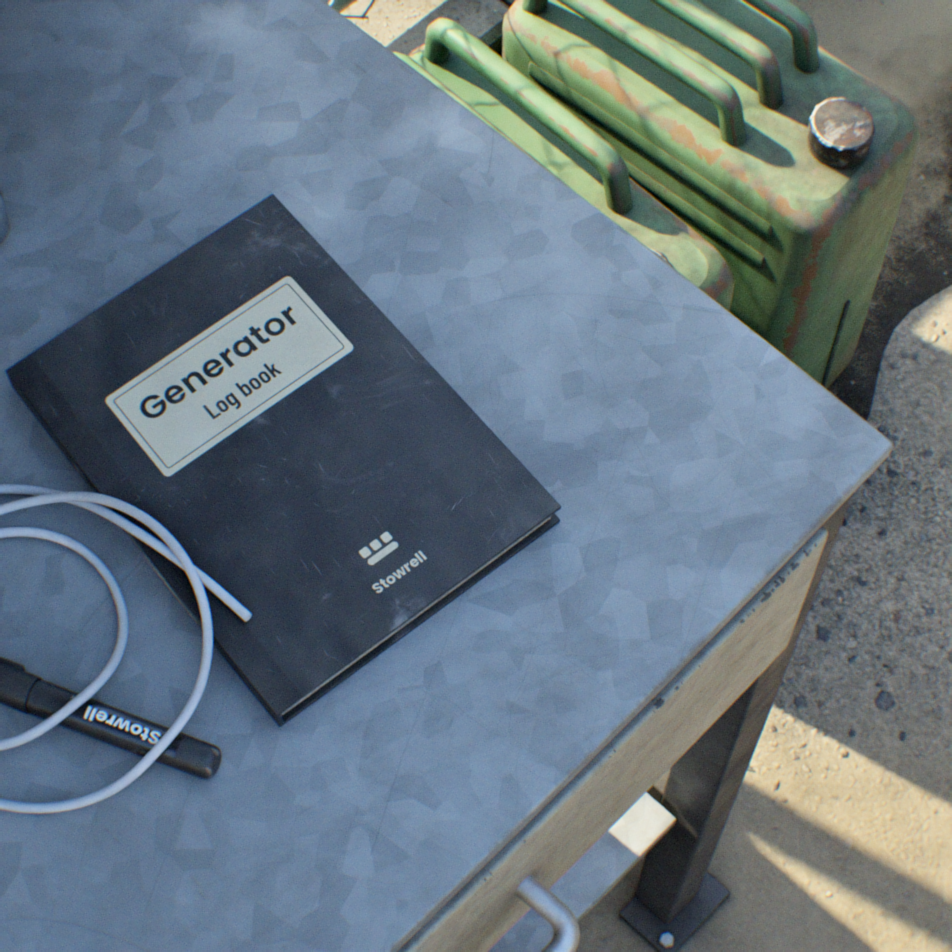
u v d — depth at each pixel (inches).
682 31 62.98
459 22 67.52
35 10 39.83
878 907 65.18
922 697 68.67
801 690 68.83
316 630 32.83
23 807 31.83
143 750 31.99
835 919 65.01
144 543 33.56
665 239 59.24
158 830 31.87
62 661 33.23
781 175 60.35
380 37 67.23
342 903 31.33
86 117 38.51
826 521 37.22
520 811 32.05
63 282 36.72
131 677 33.11
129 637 33.44
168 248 37.05
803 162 60.59
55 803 31.84
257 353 35.26
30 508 34.56
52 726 31.97
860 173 60.48
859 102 61.70
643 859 66.06
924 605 70.29
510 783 32.27
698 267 58.79
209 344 35.35
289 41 39.34
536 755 32.49
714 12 60.90
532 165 37.89
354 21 67.57
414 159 37.96
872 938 64.68
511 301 36.48
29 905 31.25
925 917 64.98
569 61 62.64
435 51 61.69
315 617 32.94
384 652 33.33
